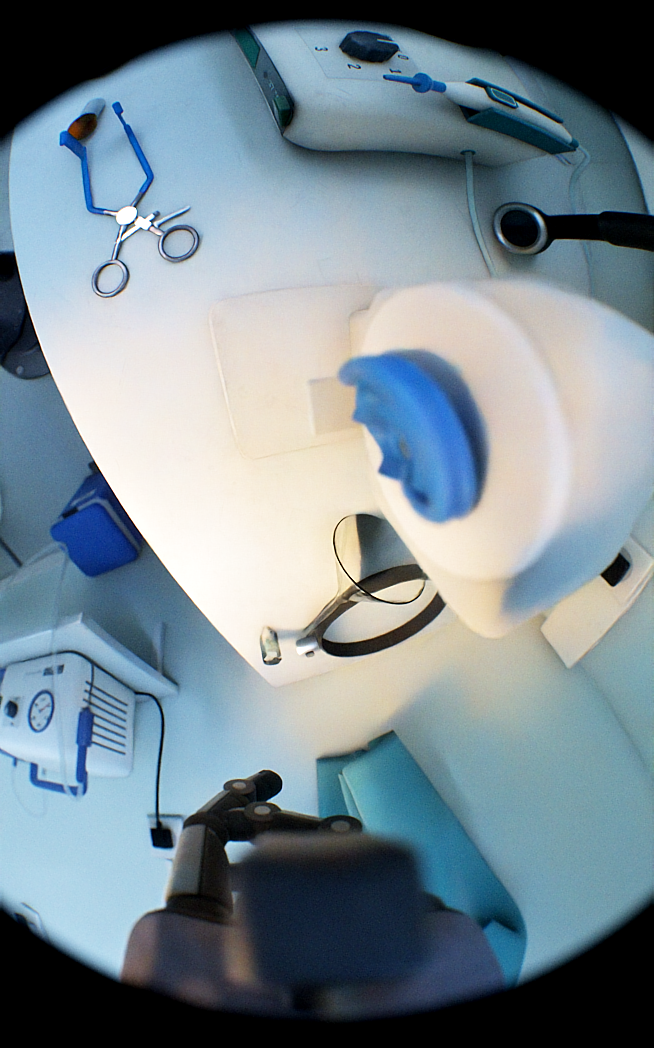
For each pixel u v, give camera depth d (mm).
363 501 284
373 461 112
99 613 729
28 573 974
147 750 418
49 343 125
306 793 350
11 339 441
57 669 315
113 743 325
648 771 172
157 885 192
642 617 251
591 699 332
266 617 353
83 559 741
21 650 328
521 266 168
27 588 905
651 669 226
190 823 68
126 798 331
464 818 268
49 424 758
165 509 232
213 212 113
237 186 104
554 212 127
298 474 248
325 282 162
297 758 399
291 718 457
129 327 143
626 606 250
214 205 109
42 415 728
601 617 297
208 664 565
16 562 989
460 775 324
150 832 264
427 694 444
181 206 103
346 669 514
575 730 307
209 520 251
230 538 268
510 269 170
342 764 371
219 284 146
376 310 79
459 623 533
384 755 297
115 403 170
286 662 436
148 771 383
